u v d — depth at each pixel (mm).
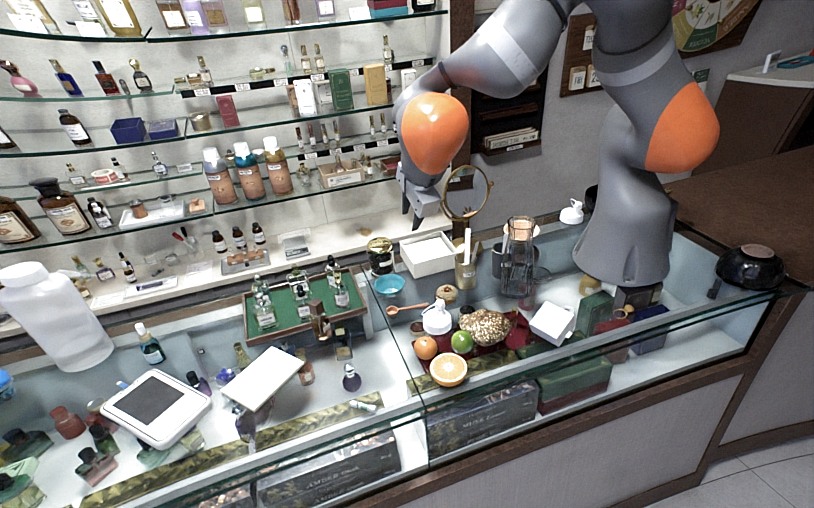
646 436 1300
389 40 1902
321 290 1207
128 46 1628
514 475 1150
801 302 1218
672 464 1471
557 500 1320
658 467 1447
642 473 1430
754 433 1609
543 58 791
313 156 1914
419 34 1932
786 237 1296
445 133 833
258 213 2094
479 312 1056
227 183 1757
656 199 1089
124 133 1537
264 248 2083
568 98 2362
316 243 2094
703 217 1407
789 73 2511
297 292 1087
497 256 1171
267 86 1717
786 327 1271
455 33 1720
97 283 1932
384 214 2286
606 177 1113
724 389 1304
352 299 1168
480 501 1158
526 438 1086
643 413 1218
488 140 2230
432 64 1890
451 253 1234
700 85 2586
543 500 1287
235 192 1810
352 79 1930
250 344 1054
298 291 1079
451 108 828
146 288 1877
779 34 2630
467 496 1121
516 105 2258
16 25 1366
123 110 1715
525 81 815
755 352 1241
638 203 1085
